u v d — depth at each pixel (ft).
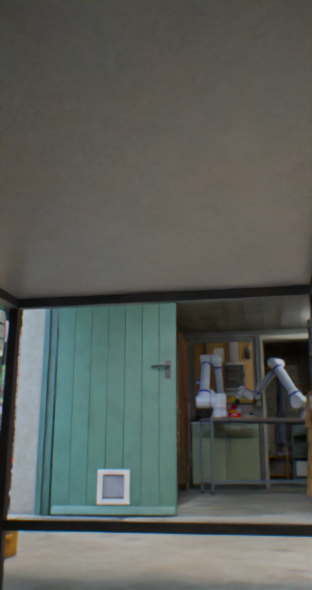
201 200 3.972
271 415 31.102
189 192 3.852
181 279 5.726
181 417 23.577
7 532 7.888
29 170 3.555
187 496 20.647
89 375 14.410
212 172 3.583
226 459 25.091
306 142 3.243
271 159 3.428
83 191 3.836
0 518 5.802
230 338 27.779
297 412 30.917
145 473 13.664
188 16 2.317
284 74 2.668
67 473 13.809
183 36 2.427
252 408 26.728
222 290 6.051
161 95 2.822
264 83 2.732
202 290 6.089
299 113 2.970
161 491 13.525
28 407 14.739
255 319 25.625
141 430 13.947
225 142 3.242
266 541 9.476
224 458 25.116
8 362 6.237
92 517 13.149
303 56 2.549
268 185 3.754
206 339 27.961
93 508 13.513
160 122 3.049
